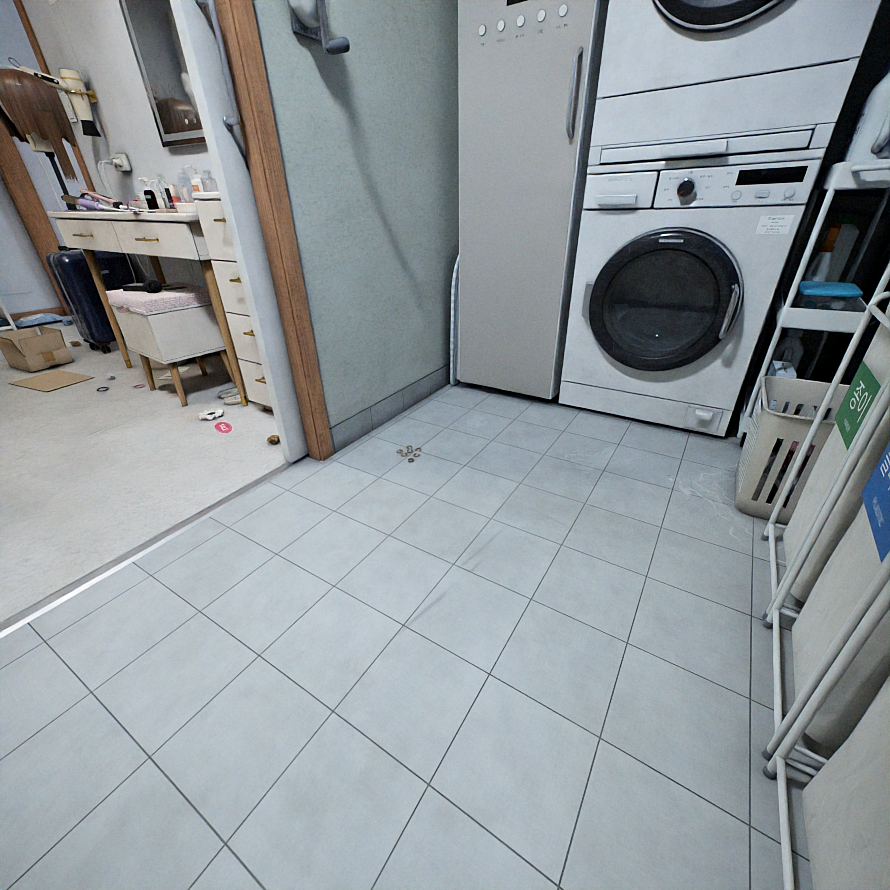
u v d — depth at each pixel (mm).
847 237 1377
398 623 902
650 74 1239
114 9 1865
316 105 1142
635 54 1239
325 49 1059
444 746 700
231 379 2186
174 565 1064
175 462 1489
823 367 1808
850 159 1134
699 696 763
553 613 916
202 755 699
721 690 772
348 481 1364
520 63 1366
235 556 1085
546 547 1088
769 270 1278
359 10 1185
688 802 634
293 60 1064
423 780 661
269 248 1164
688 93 1215
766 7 1066
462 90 1486
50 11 2084
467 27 1403
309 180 1176
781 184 1189
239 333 1646
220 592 986
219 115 1007
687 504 1229
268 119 1034
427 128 1518
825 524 809
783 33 1085
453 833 607
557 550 1078
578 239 1513
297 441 1438
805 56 1081
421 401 1900
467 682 790
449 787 653
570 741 703
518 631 879
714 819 618
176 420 1780
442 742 705
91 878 582
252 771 678
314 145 1164
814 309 1217
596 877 568
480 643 857
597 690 773
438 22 1442
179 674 819
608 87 1299
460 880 567
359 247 1384
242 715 750
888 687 467
